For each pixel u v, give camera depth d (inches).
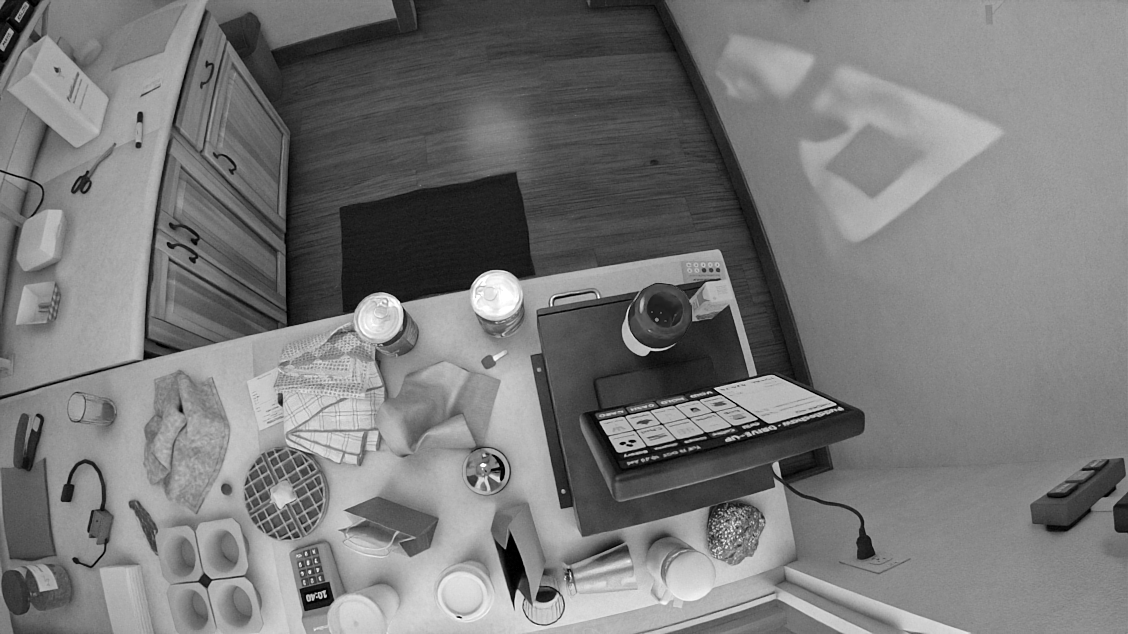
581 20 89.69
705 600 30.64
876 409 54.81
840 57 46.62
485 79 84.54
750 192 76.50
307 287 73.33
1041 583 14.40
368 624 25.57
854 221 52.87
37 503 28.60
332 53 85.66
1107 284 22.54
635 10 91.33
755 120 69.32
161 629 27.59
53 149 37.64
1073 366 26.70
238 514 30.44
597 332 30.75
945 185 37.57
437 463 32.20
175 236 41.14
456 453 32.42
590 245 76.93
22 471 29.07
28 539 27.63
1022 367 32.23
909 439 49.05
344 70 84.48
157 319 37.18
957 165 35.41
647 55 87.89
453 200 77.65
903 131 41.04
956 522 26.80
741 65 68.39
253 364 33.14
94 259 34.56
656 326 25.80
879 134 44.66
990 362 36.02
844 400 61.63
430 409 32.51
